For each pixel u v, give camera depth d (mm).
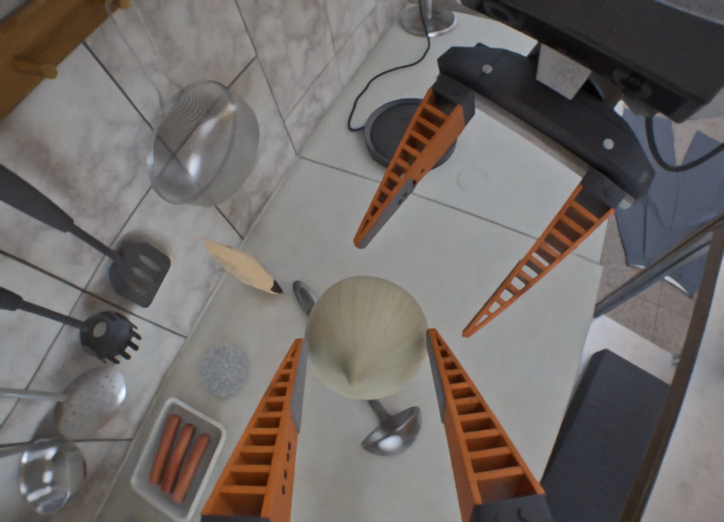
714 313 552
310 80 669
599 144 179
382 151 704
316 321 208
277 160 679
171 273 528
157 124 370
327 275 636
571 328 557
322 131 760
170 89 400
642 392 1061
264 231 683
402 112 737
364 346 191
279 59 562
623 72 129
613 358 1117
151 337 530
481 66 204
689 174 1606
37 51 247
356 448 527
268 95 577
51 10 245
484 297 593
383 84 797
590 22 126
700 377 517
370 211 226
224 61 459
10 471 361
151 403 576
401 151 222
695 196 1555
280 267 651
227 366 585
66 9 253
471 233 638
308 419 550
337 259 646
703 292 602
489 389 538
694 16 110
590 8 125
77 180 336
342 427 541
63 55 265
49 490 378
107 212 386
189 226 529
